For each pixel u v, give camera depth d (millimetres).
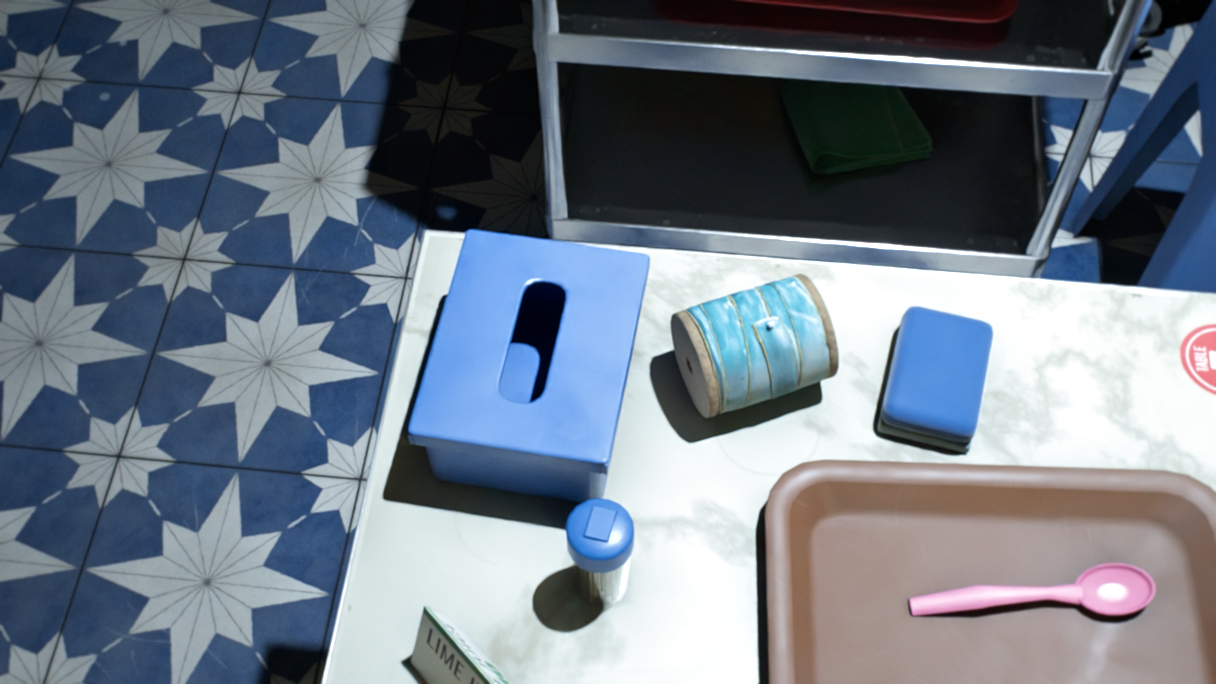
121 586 1693
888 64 1477
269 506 1746
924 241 1755
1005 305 991
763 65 1499
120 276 1939
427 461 934
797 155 1833
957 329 948
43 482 1770
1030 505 897
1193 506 886
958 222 1769
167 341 1880
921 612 864
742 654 859
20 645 1655
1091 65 1489
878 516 902
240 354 1867
